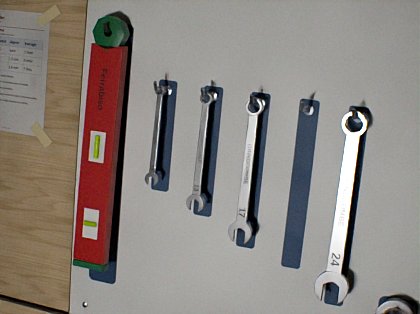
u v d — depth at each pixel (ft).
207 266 4.396
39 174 4.703
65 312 5.299
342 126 3.918
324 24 3.986
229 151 4.250
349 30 3.952
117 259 4.562
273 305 4.314
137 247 4.510
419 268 4.033
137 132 4.395
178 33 4.231
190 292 4.454
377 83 3.952
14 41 4.612
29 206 4.761
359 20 3.928
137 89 4.354
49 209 4.721
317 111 4.068
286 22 4.044
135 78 4.348
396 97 3.933
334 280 4.024
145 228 4.475
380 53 3.923
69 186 4.653
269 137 4.170
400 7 3.855
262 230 4.264
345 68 3.989
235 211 4.294
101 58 4.236
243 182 4.120
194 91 4.256
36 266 4.816
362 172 4.048
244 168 4.110
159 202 4.422
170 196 4.396
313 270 4.212
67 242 4.719
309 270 4.219
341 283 4.015
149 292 4.533
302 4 4.003
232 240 4.174
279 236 4.240
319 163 4.110
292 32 4.043
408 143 3.951
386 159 3.999
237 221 4.153
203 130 4.150
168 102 4.310
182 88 4.274
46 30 4.536
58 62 4.546
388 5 3.871
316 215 4.159
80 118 4.490
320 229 4.164
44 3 4.515
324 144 4.086
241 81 4.167
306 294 4.245
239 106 4.193
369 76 3.958
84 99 4.463
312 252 4.198
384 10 3.882
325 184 4.118
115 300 4.611
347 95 4.008
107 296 4.623
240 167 4.245
